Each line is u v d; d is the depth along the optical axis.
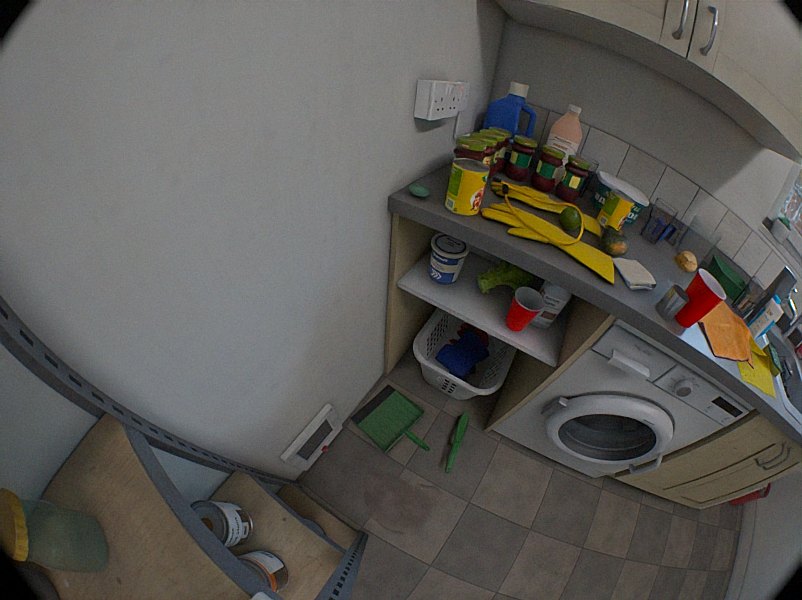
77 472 0.117
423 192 0.570
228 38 0.154
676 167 0.563
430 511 0.847
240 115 0.223
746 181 0.390
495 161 0.679
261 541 0.384
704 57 0.193
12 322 0.063
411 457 0.999
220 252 0.291
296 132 0.301
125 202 0.159
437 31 0.391
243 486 0.463
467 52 0.521
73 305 0.136
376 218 0.583
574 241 0.490
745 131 0.307
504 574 0.653
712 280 0.339
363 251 0.603
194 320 0.292
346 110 0.349
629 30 0.272
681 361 0.415
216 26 0.135
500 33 0.599
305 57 0.240
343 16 0.234
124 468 0.151
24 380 0.079
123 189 0.152
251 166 0.273
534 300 0.687
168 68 0.127
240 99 0.211
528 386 0.820
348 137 0.386
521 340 0.698
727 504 0.579
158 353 0.252
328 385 0.768
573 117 0.611
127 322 0.202
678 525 0.629
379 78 0.361
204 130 0.198
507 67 0.694
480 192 0.514
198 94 0.169
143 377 0.237
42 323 0.103
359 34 0.274
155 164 0.171
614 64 0.493
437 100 0.468
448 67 0.497
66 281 0.124
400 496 0.883
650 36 0.251
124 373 0.209
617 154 0.671
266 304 0.408
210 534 0.160
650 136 0.567
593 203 0.693
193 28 0.119
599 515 0.784
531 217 0.539
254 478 0.489
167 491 0.164
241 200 0.285
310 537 0.414
